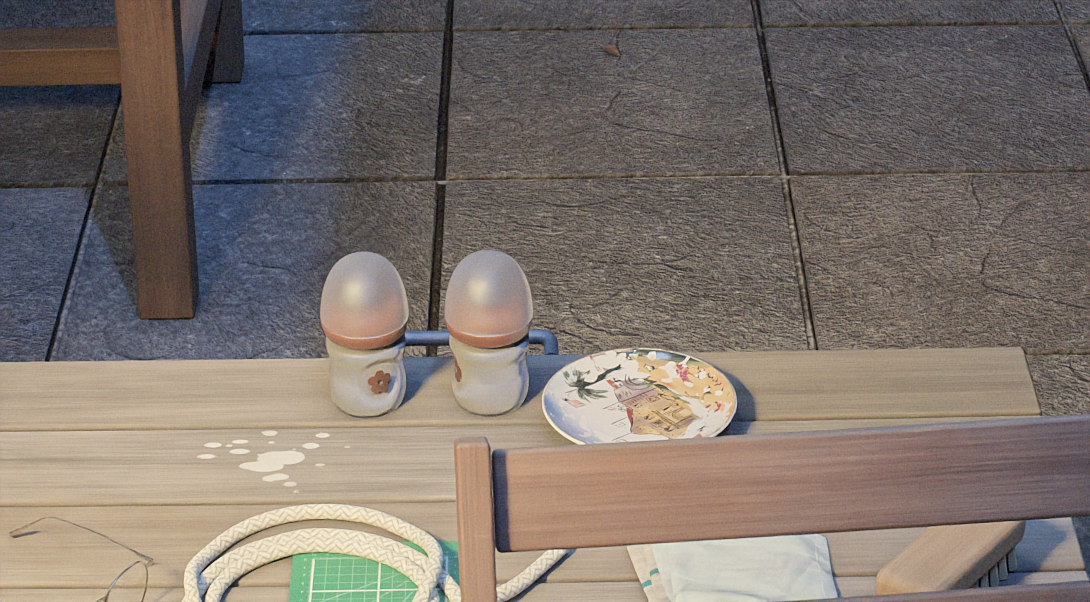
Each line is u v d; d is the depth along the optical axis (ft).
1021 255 12.158
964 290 11.899
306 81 13.612
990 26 14.183
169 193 11.413
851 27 14.163
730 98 13.462
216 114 13.304
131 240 12.248
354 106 13.376
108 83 12.380
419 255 12.144
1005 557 6.909
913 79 13.650
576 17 14.253
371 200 12.569
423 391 7.675
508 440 7.467
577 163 12.881
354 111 13.330
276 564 6.975
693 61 13.812
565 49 13.926
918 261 12.111
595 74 13.682
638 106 13.385
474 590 5.317
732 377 7.743
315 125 13.203
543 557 6.939
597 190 12.658
